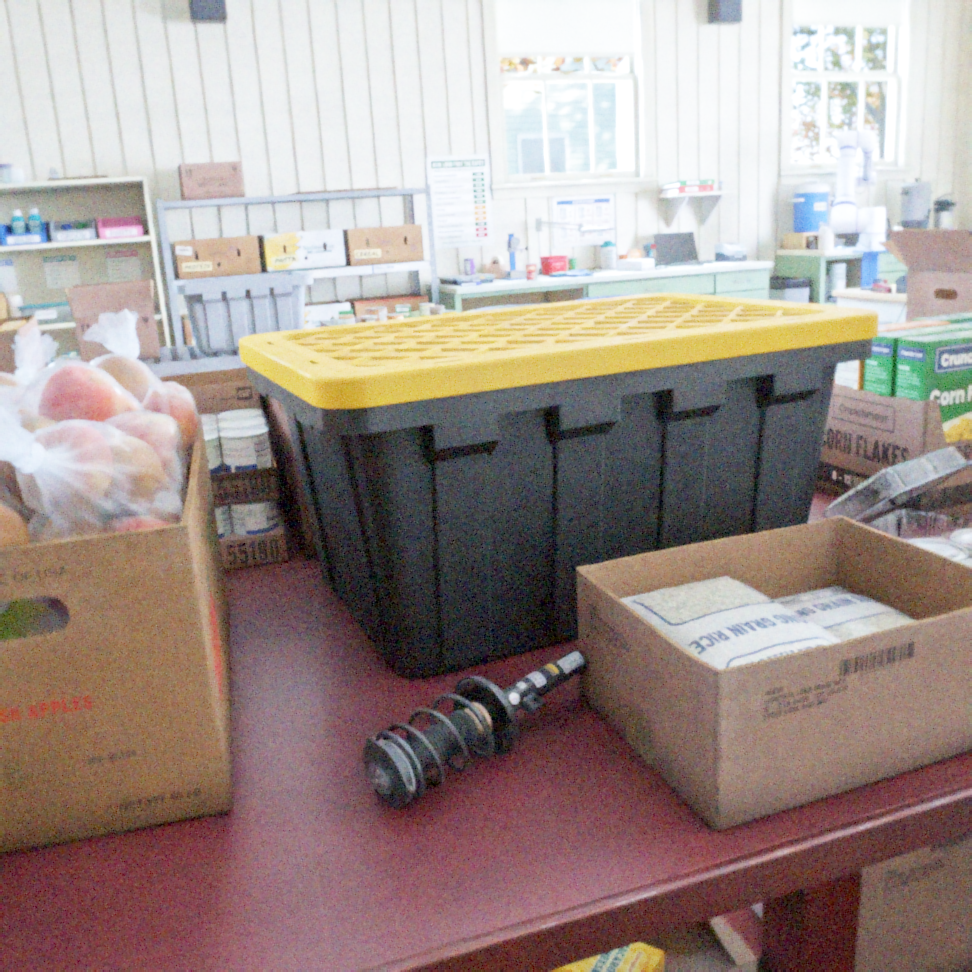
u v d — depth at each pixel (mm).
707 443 1134
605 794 842
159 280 5571
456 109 6404
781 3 6990
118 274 5938
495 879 741
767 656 819
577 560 1102
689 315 1273
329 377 908
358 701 1036
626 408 1068
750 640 836
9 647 758
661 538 1145
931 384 1423
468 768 896
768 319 1140
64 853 803
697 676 766
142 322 3860
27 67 5523
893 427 1482
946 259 2545
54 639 766
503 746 918
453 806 839
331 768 910
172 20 5713
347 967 661
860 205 7641
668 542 1151
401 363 965
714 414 1124
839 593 1058
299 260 5860
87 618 769
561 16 6504
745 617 875
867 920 1270
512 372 964
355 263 5976
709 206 7089
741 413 1141
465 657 1080
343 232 6031
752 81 7066
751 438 1160
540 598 1105
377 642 1119
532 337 1169
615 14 6624
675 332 1072
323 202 6268
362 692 1055
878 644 788
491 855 770
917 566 976
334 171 6243
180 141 5907
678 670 794
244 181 6076
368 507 1008
